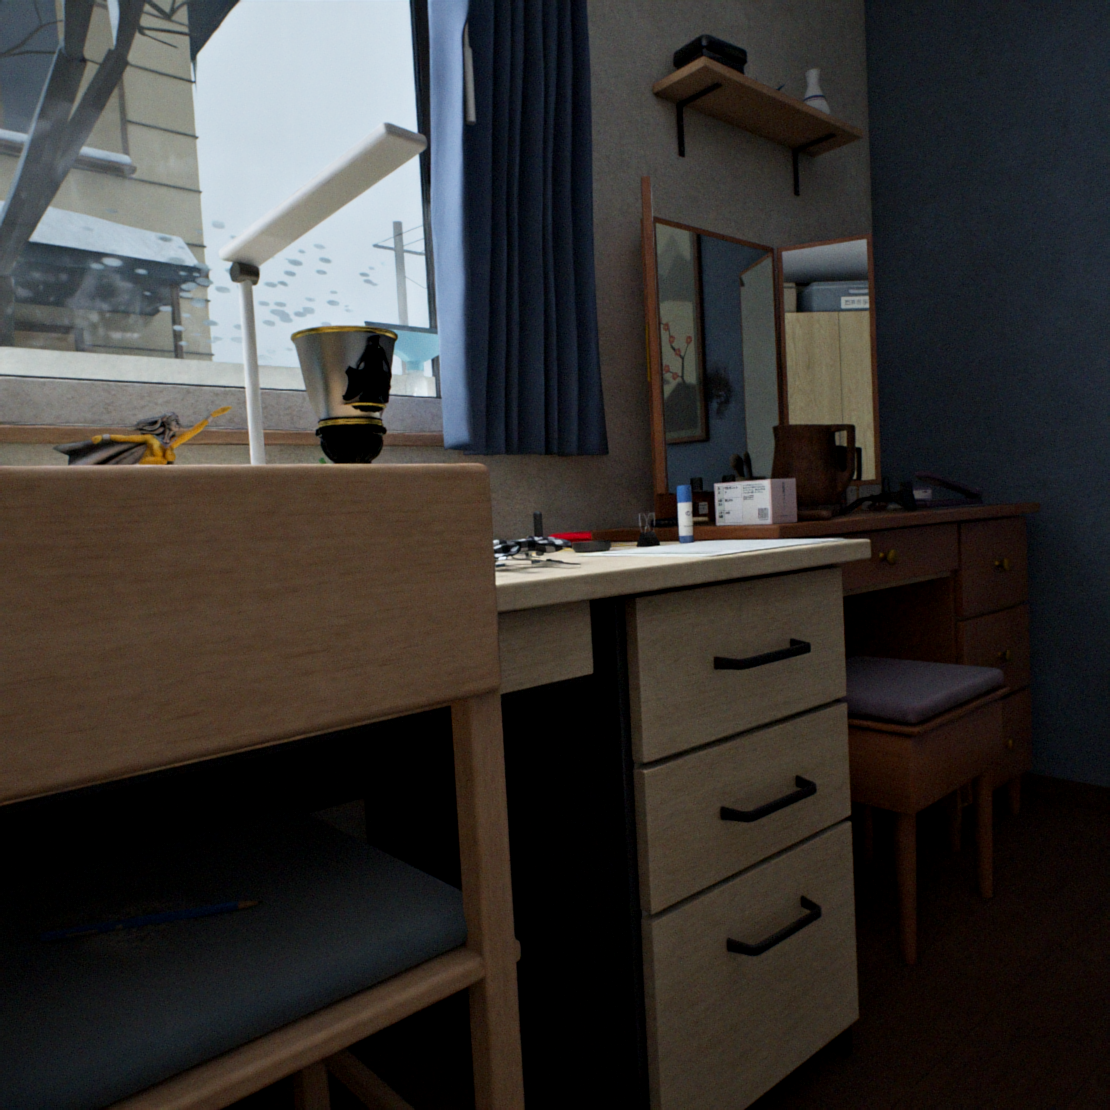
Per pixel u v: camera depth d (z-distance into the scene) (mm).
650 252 1520
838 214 2276
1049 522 2099
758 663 976
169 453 643
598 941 964
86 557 483
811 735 1108
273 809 1223
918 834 1969
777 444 1620
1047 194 2049
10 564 459
